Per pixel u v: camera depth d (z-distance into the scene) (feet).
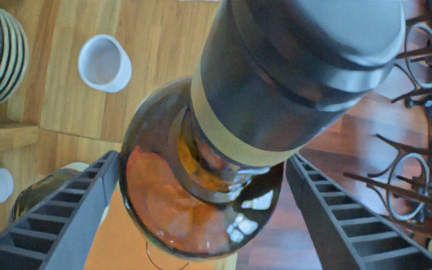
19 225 0.259
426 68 5.887
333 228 0.289
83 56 1.444
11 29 1.288
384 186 4.484
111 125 1.774
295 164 0.427
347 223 0.291
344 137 5.569
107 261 1.790
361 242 0.263
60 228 0.276
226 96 0.183
